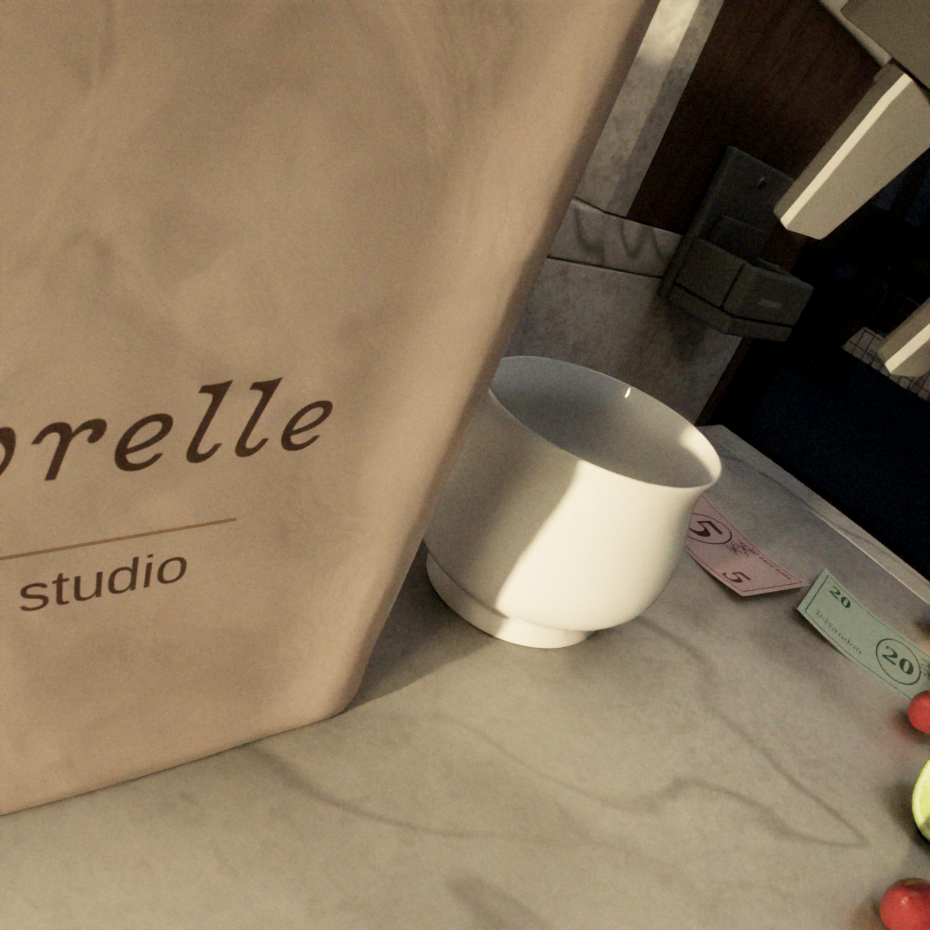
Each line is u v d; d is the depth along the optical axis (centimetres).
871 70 39.6
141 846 15.6
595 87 12.1
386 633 25.4
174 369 10.8
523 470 23.6
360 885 16.8
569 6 10.7
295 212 10.4
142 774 17.0
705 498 43.7
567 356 40.3
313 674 19.2
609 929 17.5
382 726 21.8
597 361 42.3
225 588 14.7
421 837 18.7
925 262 172.2
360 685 23.0
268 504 14.0
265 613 16.2
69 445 10.4
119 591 12.8
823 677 31.4
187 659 15.4
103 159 8.1
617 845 20.3
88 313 9.3
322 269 11.4
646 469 30.1
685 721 26.2
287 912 15.5
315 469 14.3
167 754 17.1
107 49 7.2
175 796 17.2
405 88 10.2
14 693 12.5
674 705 26.8
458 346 14.5
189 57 7.9
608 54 11.8
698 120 34.1
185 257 9.8
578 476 22.7
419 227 12.1
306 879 16.5
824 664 32.4
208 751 18.2
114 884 14.4
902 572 44.9
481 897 17.5
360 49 9.3
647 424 29.5
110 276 9.2
